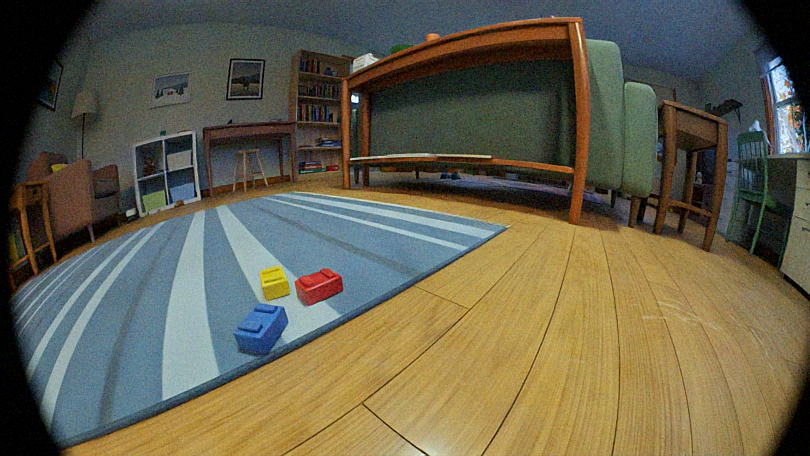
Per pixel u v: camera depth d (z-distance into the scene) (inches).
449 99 38.43
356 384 5.74
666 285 9.89
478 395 5.42
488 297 10.19
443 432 4.41
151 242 16.54
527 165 26.74
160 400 2.96
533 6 58.29
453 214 26.71
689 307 7.18
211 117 68.18
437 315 8.98
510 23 19.58
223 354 5.56
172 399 3.24
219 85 64.37
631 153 21.88
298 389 5.27
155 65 32.30
